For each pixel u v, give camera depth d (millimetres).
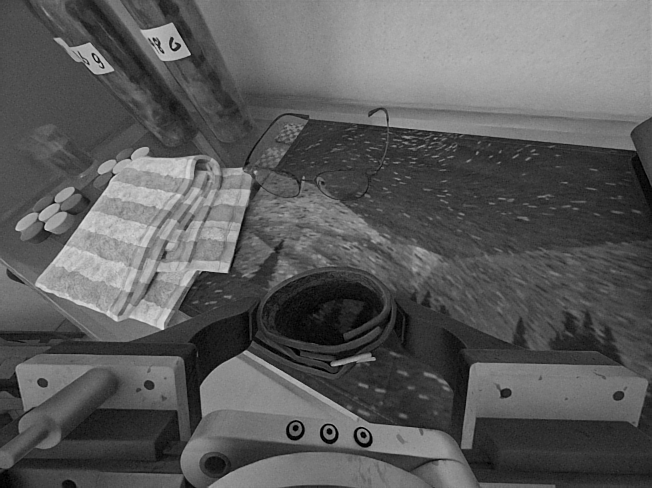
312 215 227
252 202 252
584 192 187
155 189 247
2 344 903
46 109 372
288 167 271
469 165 223
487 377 56
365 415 139
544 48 208
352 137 278
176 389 59
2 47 322
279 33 293
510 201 195
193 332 90
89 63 245
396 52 258
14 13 323
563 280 157
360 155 259
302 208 234
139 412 58
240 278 205
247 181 250
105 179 315
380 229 204
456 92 266
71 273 218
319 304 180
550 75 222
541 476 50
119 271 209
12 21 323
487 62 233
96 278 211
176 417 59
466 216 195
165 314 192
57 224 282
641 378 56
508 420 57
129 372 58
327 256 200
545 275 160
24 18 331
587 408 57
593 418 58
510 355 63
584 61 205
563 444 52
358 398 144
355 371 152
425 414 134
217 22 314
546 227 178
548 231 176
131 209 236
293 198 244
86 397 51
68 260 226
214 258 211
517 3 193
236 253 220
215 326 101
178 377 59
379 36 252
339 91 325
